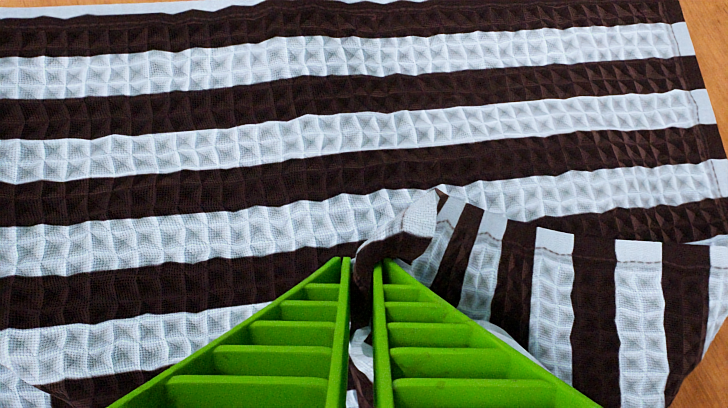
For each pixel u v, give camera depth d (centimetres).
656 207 22.6
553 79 23.4
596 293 20.6
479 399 8.1
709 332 20.3
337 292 11.9
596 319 20.3
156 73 20.7
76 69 20.3
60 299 17.3
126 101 20.3
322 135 20.6
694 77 24.6
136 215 18.7
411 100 22.0
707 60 25.3
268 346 9.1
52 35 20.4
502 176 21.4
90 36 20.6
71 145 19.4
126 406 7.4
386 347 9.1
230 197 19.6
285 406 8.1
